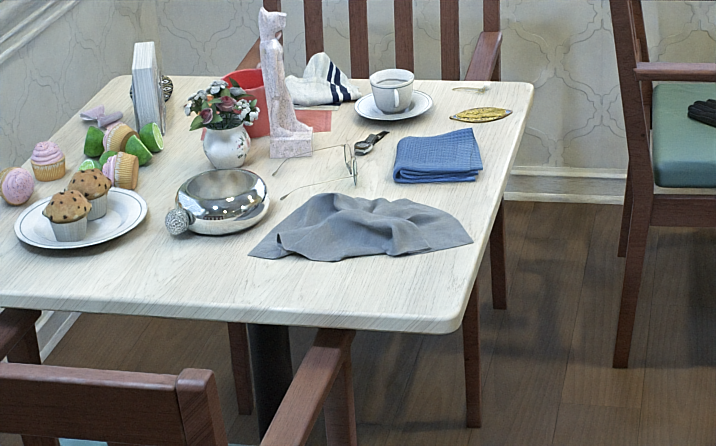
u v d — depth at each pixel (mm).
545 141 3992
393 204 2263
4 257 2251
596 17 3815
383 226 2165
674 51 3800
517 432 3055
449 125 2597
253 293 2085
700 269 3632
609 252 3750
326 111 2701
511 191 4072
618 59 2958
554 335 3398
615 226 3881
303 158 2512
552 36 3865
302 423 1894
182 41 4141
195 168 2508
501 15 3876
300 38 4047
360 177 2422
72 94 3603
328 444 2171
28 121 3376
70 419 1596
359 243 2193
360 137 2578
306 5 3327
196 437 1563
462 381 3249
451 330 1994
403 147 2440
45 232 2304
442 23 3269
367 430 3103
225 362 3400
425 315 1991
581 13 3820
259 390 2620
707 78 2929
